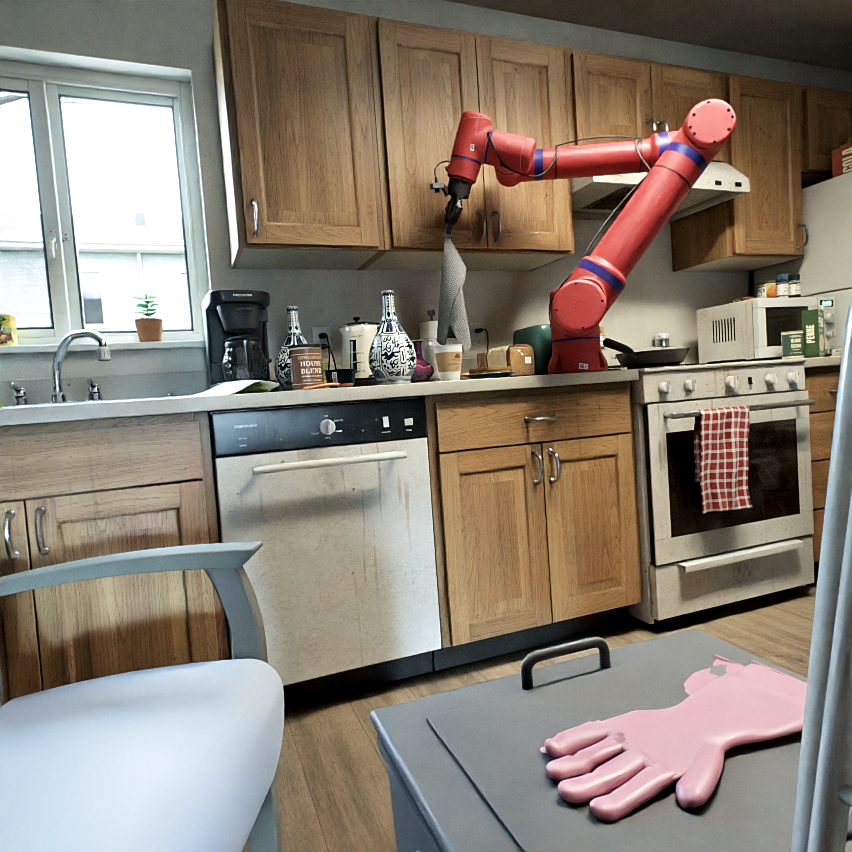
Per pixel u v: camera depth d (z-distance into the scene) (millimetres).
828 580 278
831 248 2652
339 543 1711
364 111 1990
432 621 1818
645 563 2099
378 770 1443
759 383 2223
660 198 1766
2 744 879
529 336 2271
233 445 1598
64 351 1879
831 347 2625
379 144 2031
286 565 1658
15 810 703
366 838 1226
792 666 1809
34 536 1439
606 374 1995
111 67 2065
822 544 284
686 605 2111
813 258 2729
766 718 540
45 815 685
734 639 2014
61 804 702
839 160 2637
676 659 681
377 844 1208
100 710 930
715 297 2988
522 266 2491
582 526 2000
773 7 2659
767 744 518
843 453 279
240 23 1846
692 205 2709
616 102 2349
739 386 2188
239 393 1705
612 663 690
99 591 1492
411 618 1794
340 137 1964
